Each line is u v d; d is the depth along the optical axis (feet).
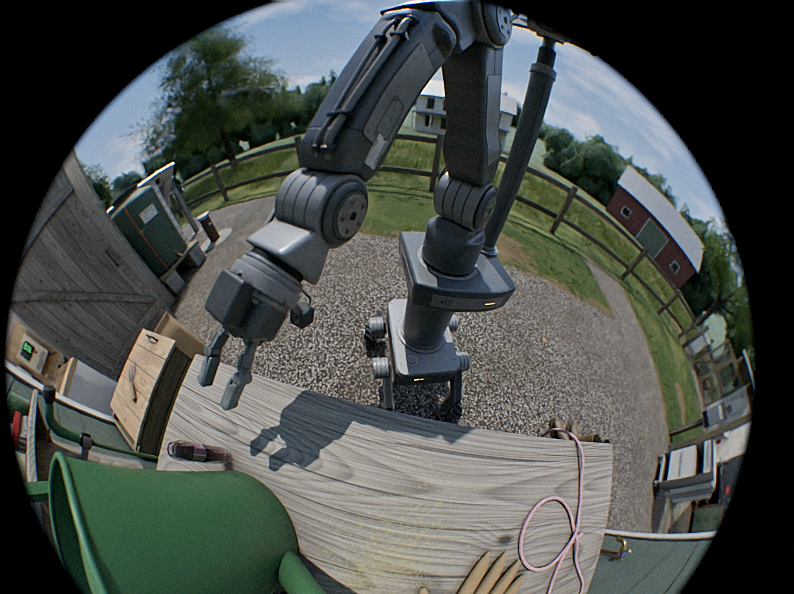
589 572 0.368
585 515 0.558
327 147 0.301
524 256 6.250
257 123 50.304
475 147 0.590
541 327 4.736
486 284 1.464
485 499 0.673
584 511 0.570
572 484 0.651
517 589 0.420
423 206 7.539
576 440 0.738
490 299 1.488
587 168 41.783
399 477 0.725
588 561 0.412
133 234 2.657
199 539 0.228
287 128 63.089
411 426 0.812
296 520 0.635
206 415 0.795
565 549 0.484
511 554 0.544
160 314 4.095
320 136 0.292
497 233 1.460
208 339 4.451
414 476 0.727
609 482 0.608
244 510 0.444
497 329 4.629
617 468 2.864
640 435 3.115
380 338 4.208
